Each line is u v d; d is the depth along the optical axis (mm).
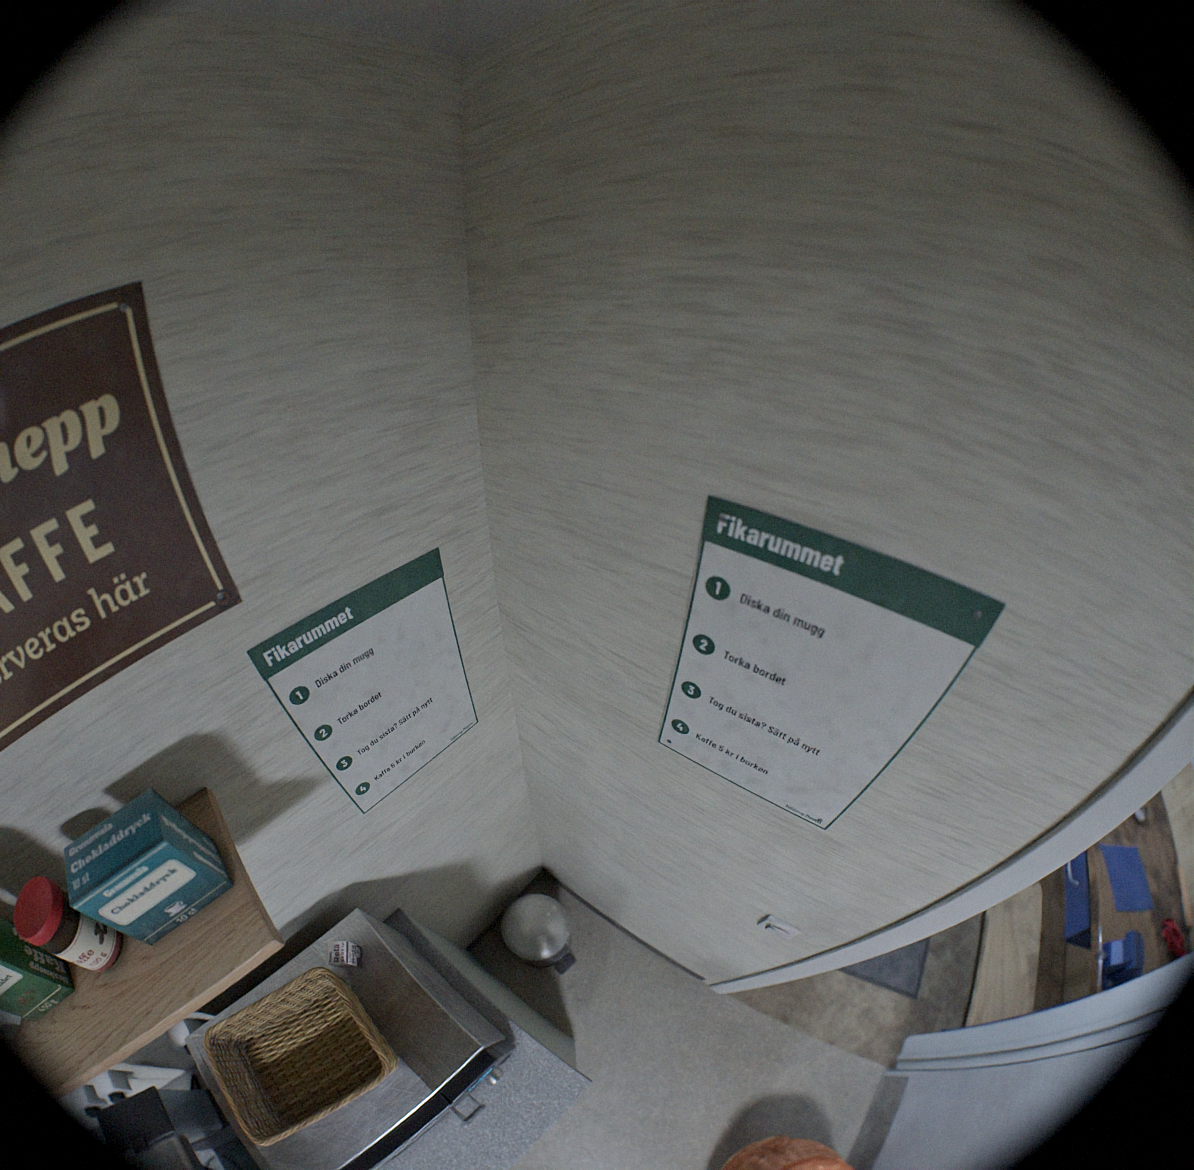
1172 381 86
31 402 149
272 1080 282
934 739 328
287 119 201
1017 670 248
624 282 342
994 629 255
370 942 544
